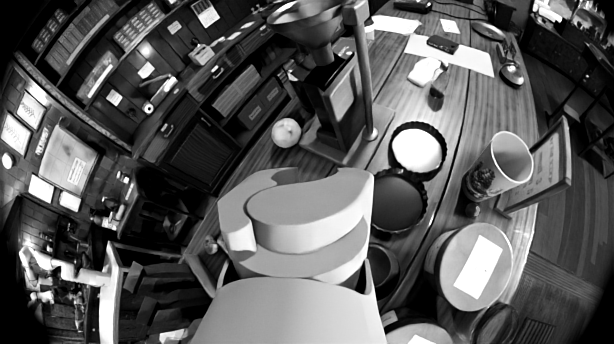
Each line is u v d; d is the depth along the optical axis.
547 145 0.139
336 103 0.242
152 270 0.219
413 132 0.351
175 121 1.016
